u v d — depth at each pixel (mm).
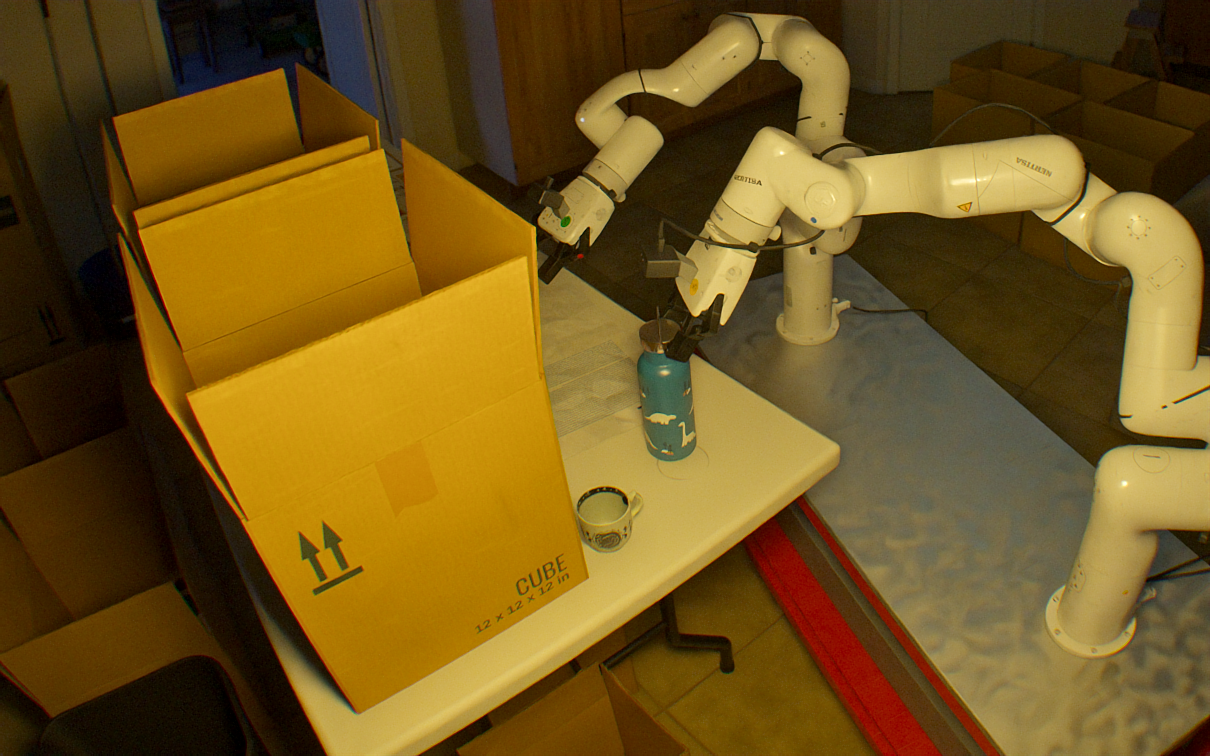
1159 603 915
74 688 940
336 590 639
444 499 706
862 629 1262
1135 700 786
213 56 5586
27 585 1127
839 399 1383
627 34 3568
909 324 1579
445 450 695
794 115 4310
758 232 968
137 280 662
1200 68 4668
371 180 913
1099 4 4334
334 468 614
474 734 1252
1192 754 939
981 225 3106
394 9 3382
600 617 828
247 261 820
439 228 878
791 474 1034
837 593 1338
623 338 1334
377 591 672
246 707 1195
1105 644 862
